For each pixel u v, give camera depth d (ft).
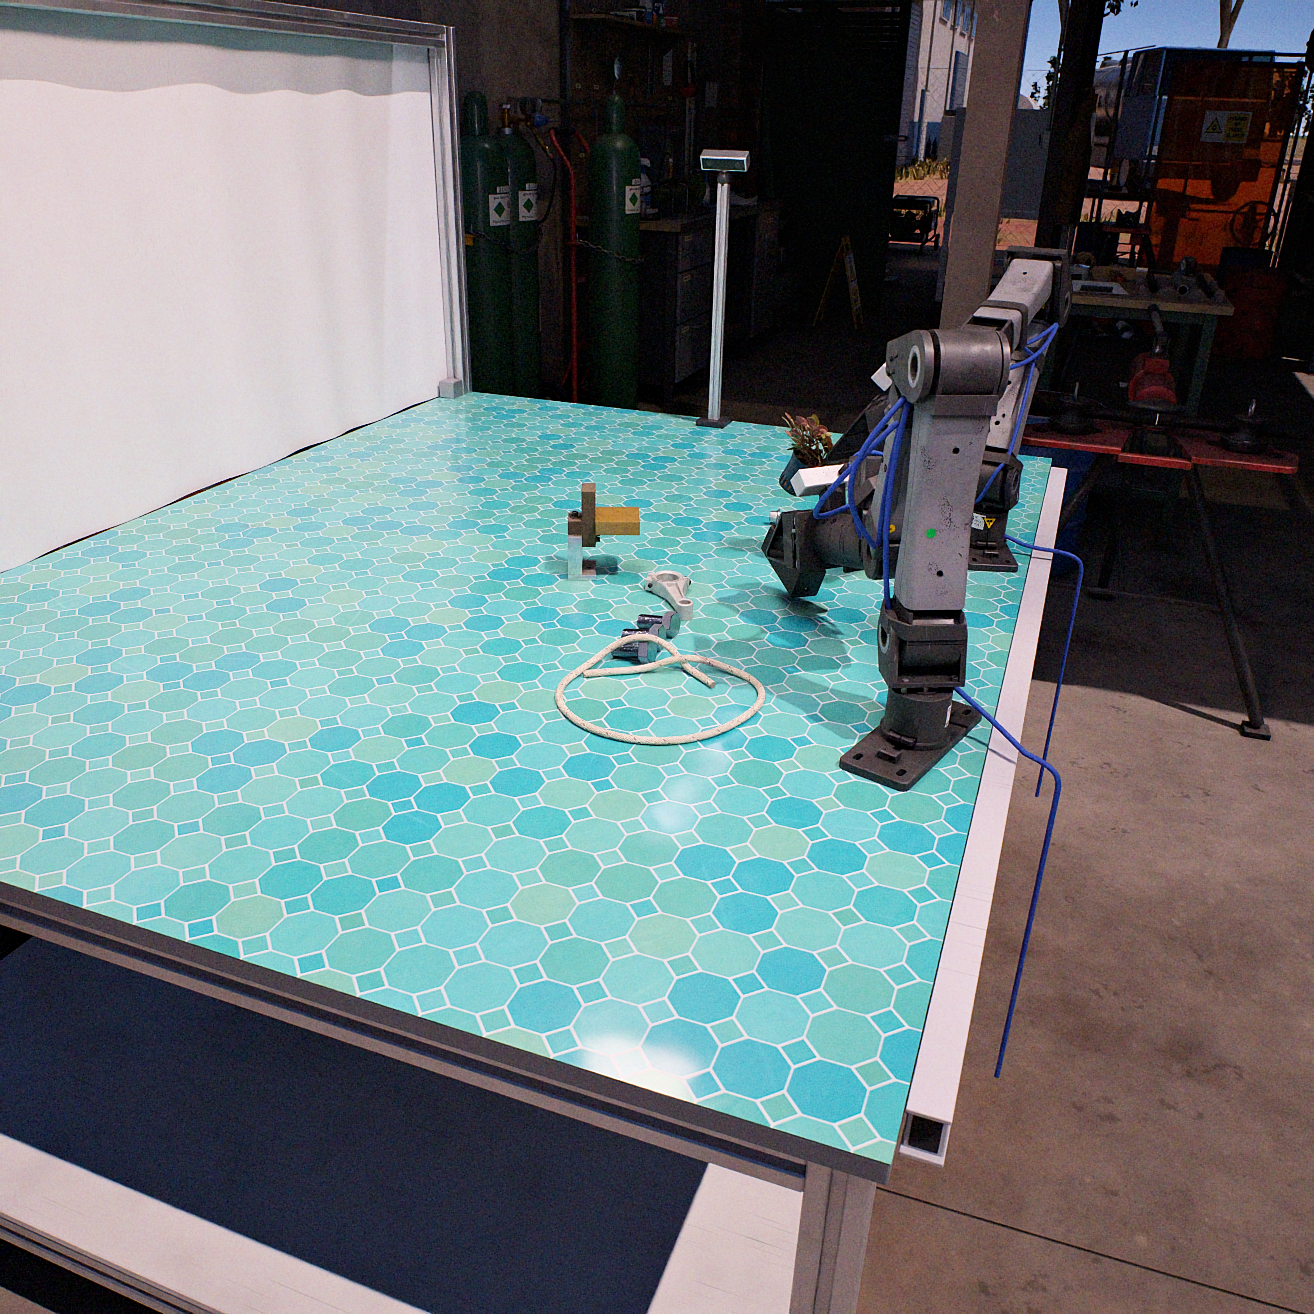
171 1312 3.760
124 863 3.082
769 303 22.646
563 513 5.841
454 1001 2.637
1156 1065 5.680
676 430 7.413
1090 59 37.625
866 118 25.582
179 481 5.916
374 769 3.552
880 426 3.477
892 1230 4.803
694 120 21.767
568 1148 4.239
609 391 16.910
